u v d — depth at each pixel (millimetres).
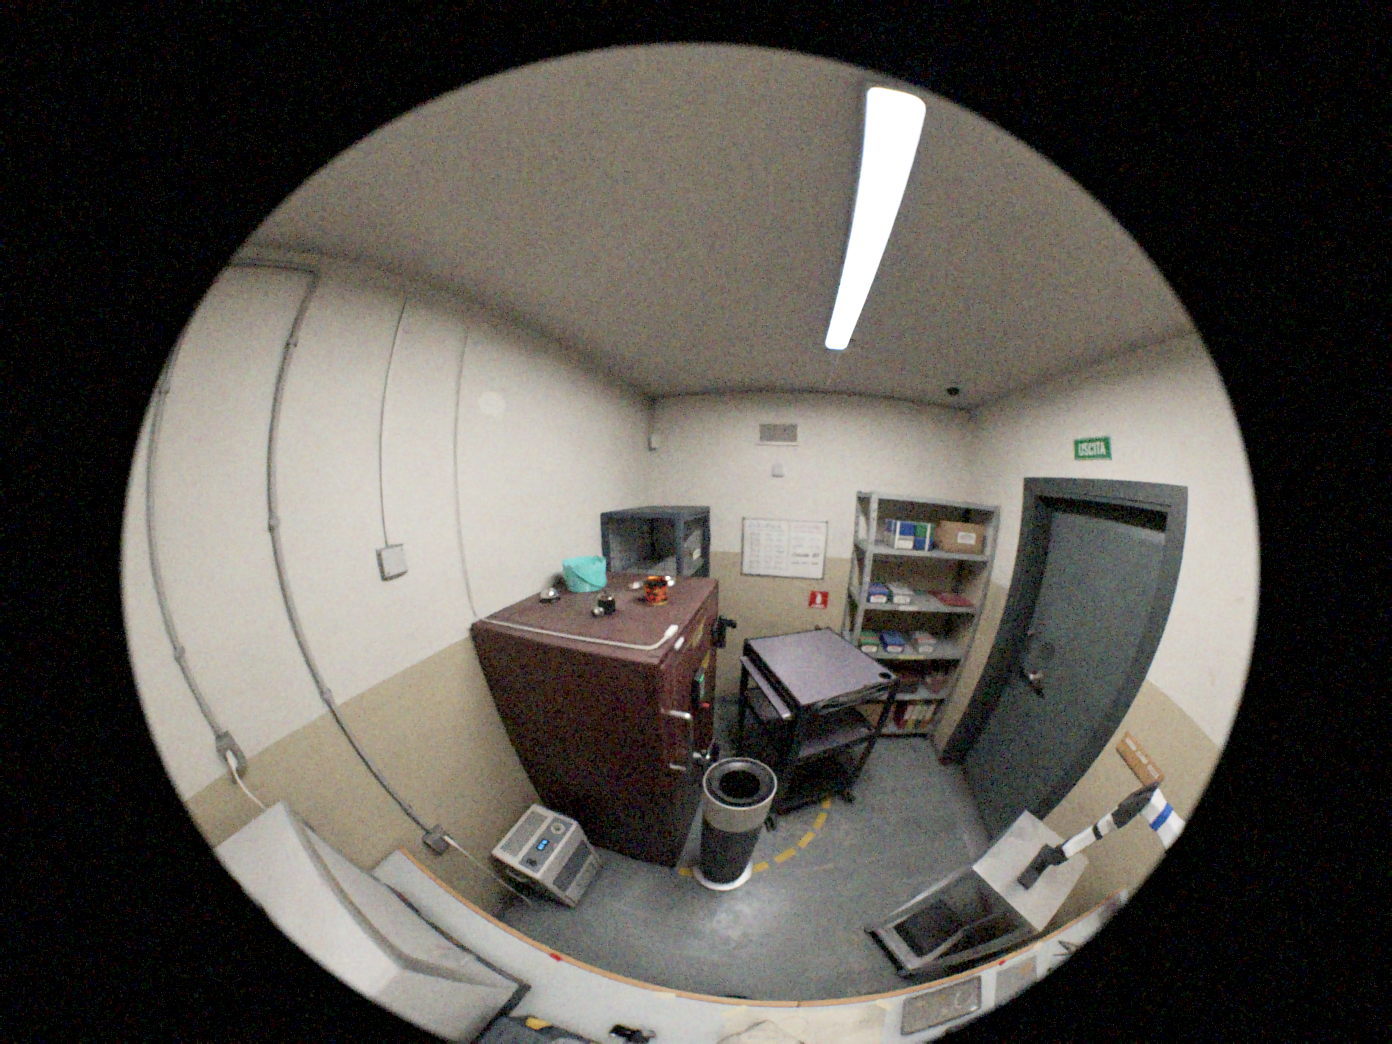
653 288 778
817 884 928
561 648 806
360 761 441
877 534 2019
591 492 1624
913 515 1910
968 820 1009
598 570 1273
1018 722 1059
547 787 1099
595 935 647
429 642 762
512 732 1024
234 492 171
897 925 465
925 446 1758
